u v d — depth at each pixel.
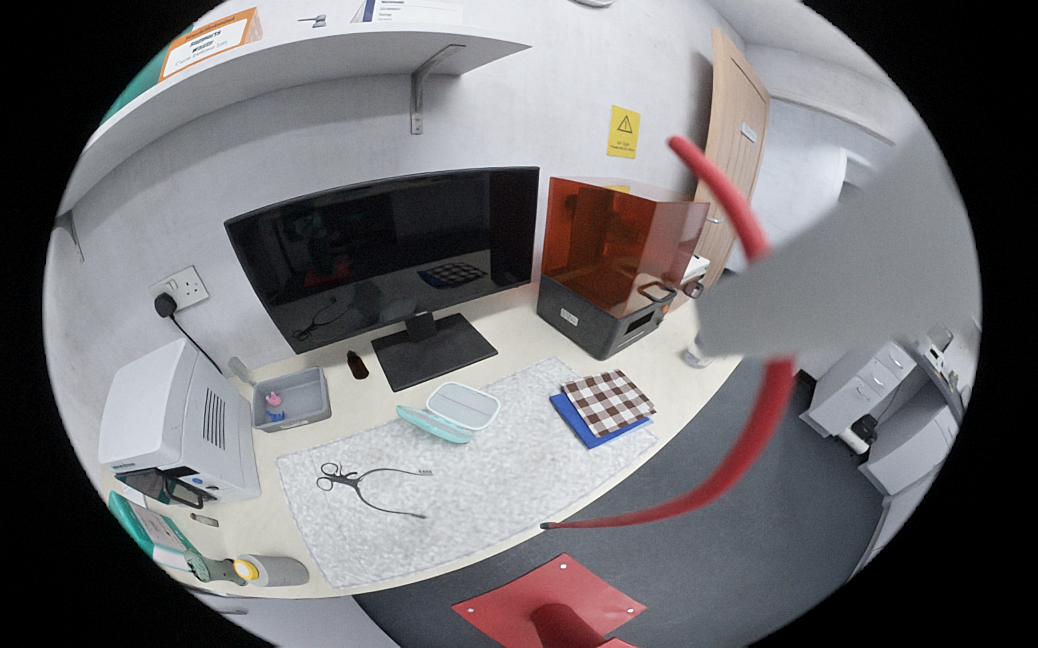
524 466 0.369
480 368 0.550
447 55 0.237
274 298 0.328
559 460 0.378
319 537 0.214
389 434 0.403
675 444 1.042
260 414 0.368
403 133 0.399
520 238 0.527
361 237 0.360
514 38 0.197
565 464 0.372
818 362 1.122
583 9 0.285
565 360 0.574
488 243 0.495
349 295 0.405
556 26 0.322
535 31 0.322
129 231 0.147
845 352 0.924
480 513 0.298
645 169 0.799
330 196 0.297
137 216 0.150
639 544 0.640
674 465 0.947
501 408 0.465
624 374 0.536
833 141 0.867
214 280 0.340
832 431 0.759
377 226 0.364
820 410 0.857
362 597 0.366
